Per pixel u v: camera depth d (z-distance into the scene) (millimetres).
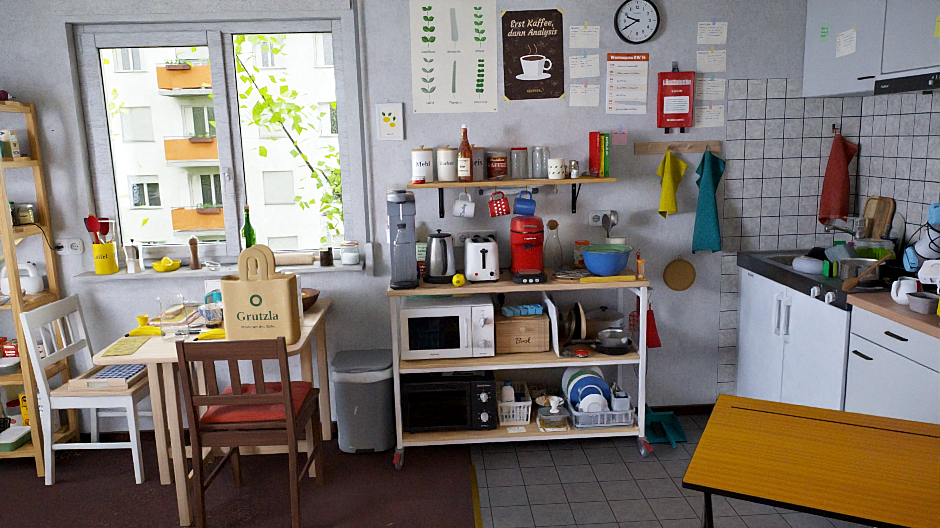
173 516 2867
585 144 3460
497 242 3512
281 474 3204
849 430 1816
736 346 3678
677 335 3664
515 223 3144
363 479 3134
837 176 3486
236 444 2659
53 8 3215
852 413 1923
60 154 3341
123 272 3387
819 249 3065
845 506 1452
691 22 3380
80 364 3529
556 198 3501
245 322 2698
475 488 3021
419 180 3232
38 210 3332
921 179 3085
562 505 2865
